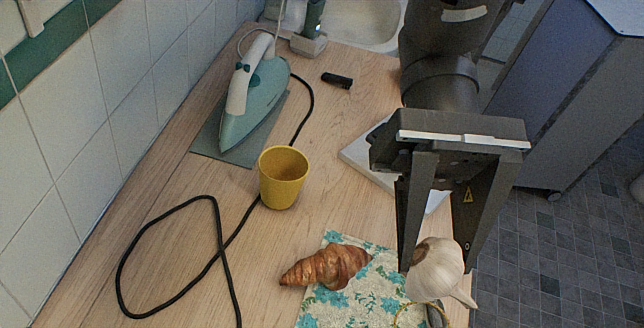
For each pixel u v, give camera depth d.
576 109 1.567
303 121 0.883
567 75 1.525
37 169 0.526
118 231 0.719
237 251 0.709
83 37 0.519
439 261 0.313
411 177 0.291
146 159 0.811
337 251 0.647
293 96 0.939
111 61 0.601
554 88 1.593
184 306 0.651
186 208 0.752
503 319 1.672
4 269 0.525
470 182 0.321
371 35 1.456
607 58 1.374
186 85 0.907
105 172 0.702
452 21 0.260
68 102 0.540
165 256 0.697
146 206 0.750
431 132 0.286
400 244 0.333
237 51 1.027
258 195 0.767
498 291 1.745
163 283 0.670
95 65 0.567
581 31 1.460
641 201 2.076
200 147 0.829
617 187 2.143
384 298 0.671
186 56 0.851
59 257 0.648
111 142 0.687
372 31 1.465
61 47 0.486
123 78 0.650
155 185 0.777
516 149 0.289
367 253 0.687
